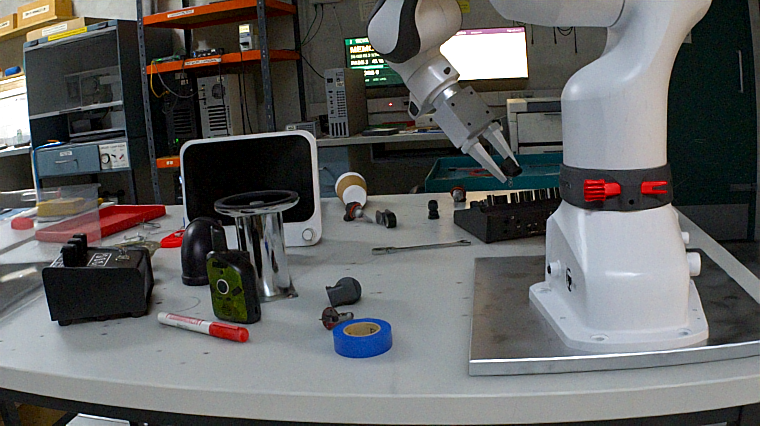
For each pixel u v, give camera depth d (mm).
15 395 673
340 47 3645
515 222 952
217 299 698
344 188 1262
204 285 852
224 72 3795
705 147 3402
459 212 1058
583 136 590
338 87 3038
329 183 3145
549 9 559
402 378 546
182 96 3220
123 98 3246
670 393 477
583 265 556
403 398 517
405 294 761
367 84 3485
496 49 3324
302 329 675
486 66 3354
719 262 759
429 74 1083
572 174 606
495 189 1449
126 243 969
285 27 3670
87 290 710
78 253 743
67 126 3777
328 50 3660
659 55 552
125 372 585
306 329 675
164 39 3688
